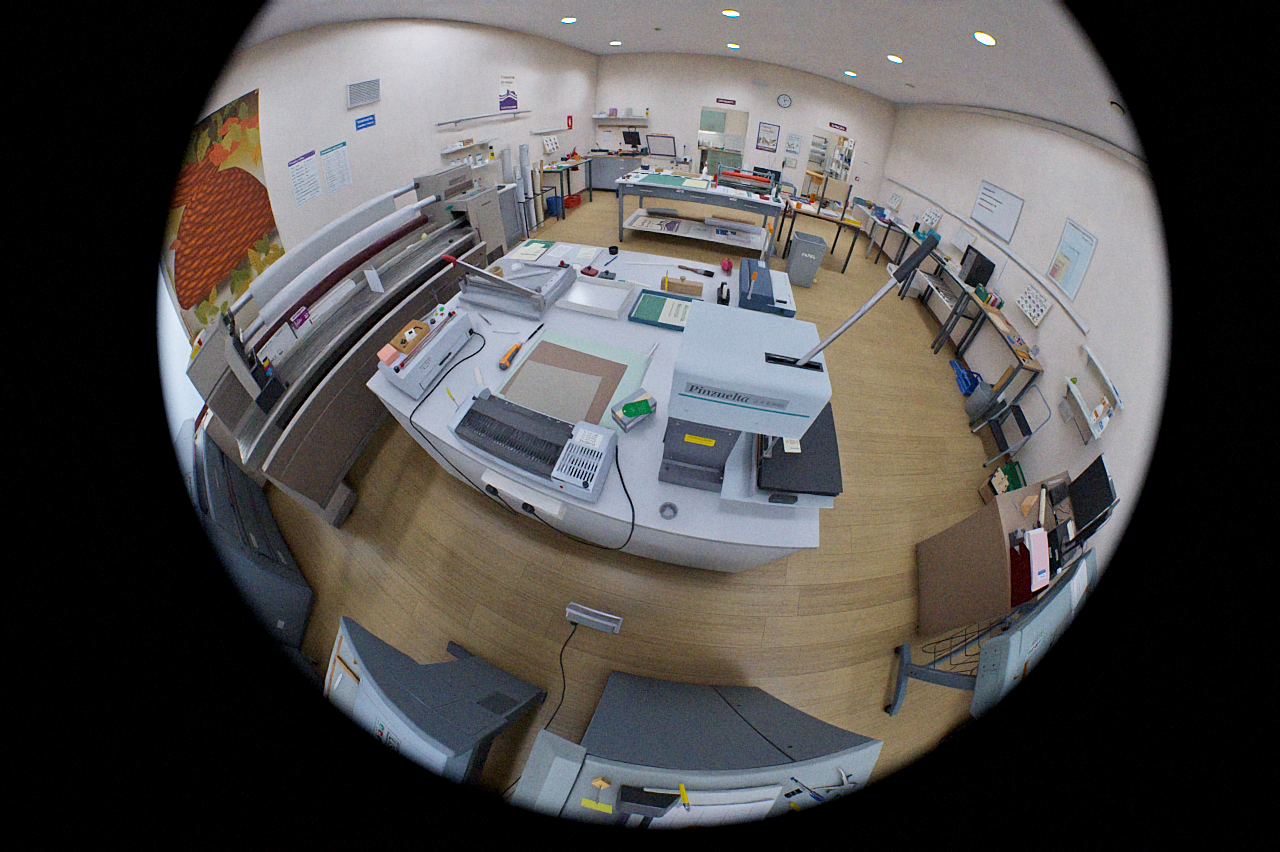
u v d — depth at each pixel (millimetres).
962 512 1131
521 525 1262
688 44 3913
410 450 1433
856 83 3804
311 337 848
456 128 2521
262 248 659
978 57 800
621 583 1091
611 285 1531
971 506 1138
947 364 2479
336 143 1124
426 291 1469
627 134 5645
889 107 4080
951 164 2693
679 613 973
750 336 595
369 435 1142
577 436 748
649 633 875
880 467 1605
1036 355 1256
